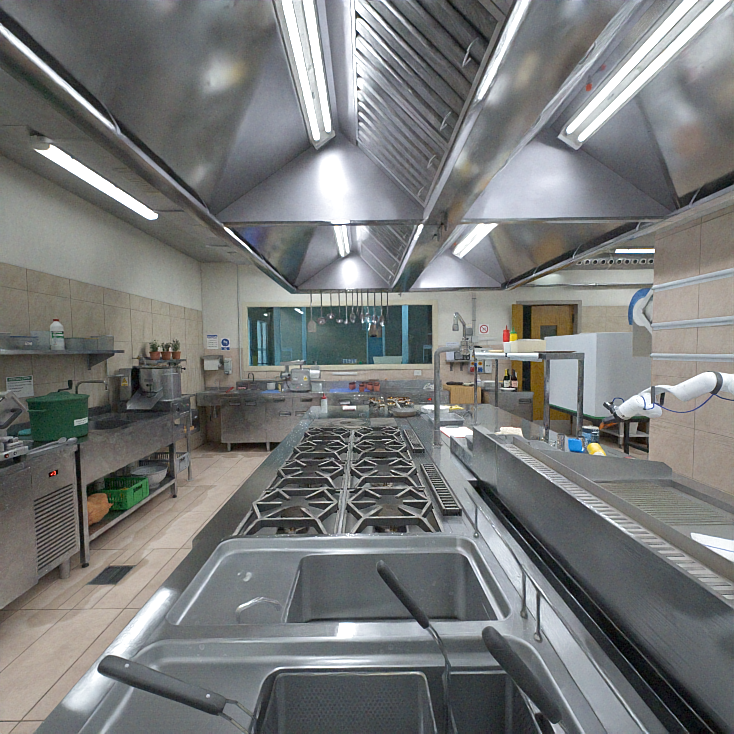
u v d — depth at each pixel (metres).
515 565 0.978
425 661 0.726
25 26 0.773
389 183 1.805
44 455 2.140
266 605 0.893
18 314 2.716
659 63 1.249
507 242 3.052
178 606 0.856
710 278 2.471
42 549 2.140
